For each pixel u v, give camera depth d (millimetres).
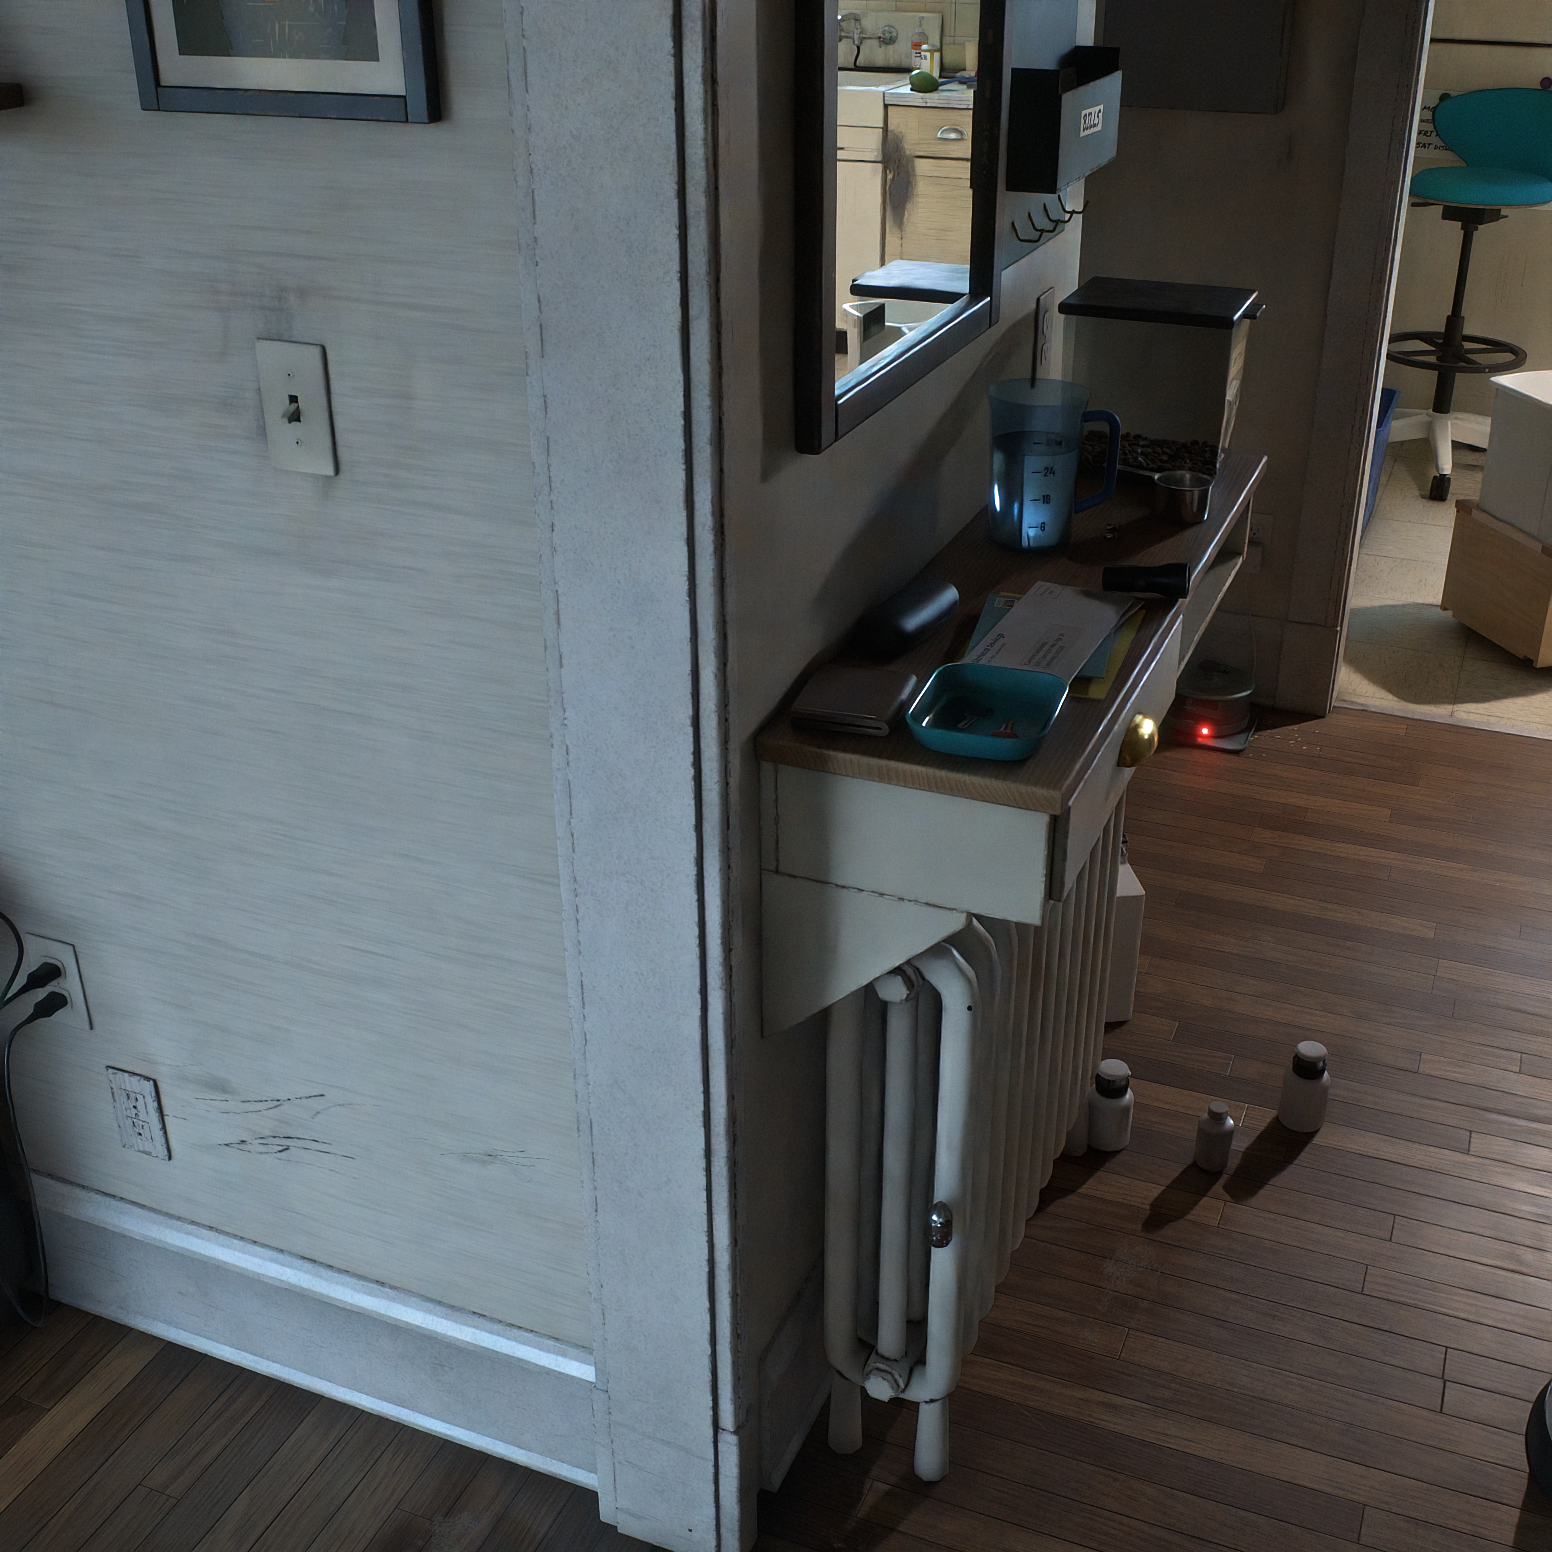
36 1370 2187
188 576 1709
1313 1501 2008
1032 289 2208
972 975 1743
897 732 1617
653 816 1538
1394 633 4232
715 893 1556
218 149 1496
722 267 1328
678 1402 1845
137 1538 1966
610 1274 1803
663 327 1342
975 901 1605
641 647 1470
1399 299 5545
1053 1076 2201
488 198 1419
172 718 1797
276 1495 2020
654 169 1291
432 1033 1842
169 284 1574
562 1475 2039
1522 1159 2533
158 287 1580
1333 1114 2628
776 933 1706
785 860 1666
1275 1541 1961
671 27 1242
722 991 1600
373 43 1385
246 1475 2045
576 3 1261
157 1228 2154
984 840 1575
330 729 1721
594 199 1319
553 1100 1815
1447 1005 2873
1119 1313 2273
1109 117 2162
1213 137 3445
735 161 1370
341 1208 2019
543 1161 1859
